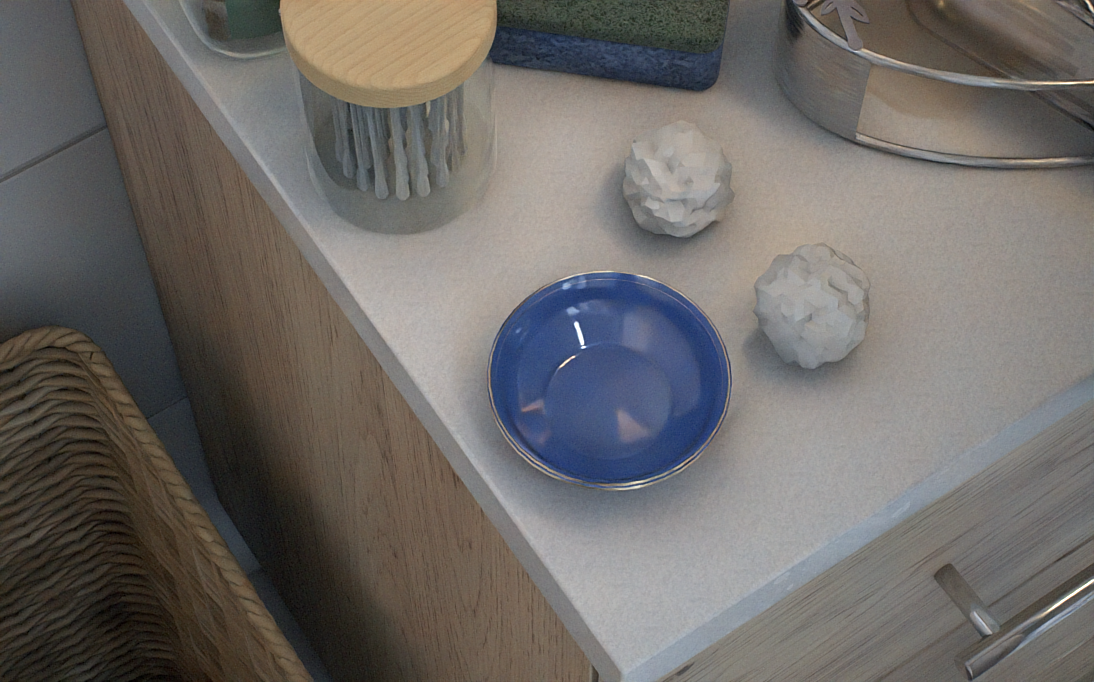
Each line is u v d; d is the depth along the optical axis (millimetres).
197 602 1231
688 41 793
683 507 734
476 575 857
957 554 870
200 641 1320
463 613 921
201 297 1118
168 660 1503
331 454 1011
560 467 727
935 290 776
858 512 733
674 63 805
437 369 760
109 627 1433
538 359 754
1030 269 780
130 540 1344
